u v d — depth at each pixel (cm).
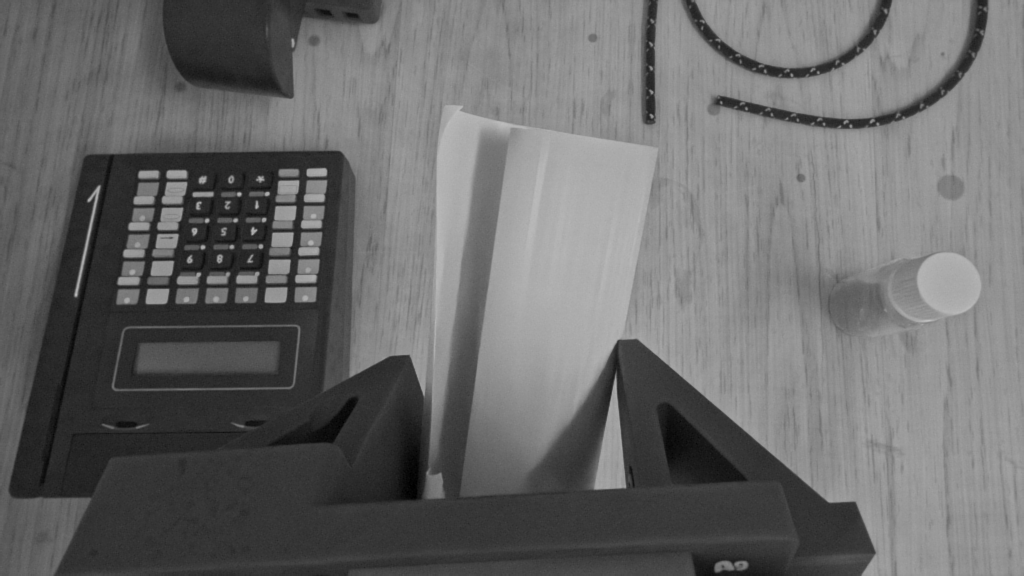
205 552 7.9
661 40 39.2
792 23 39.2
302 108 39.1
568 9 39.7
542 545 7.5
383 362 13.0
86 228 33.9
